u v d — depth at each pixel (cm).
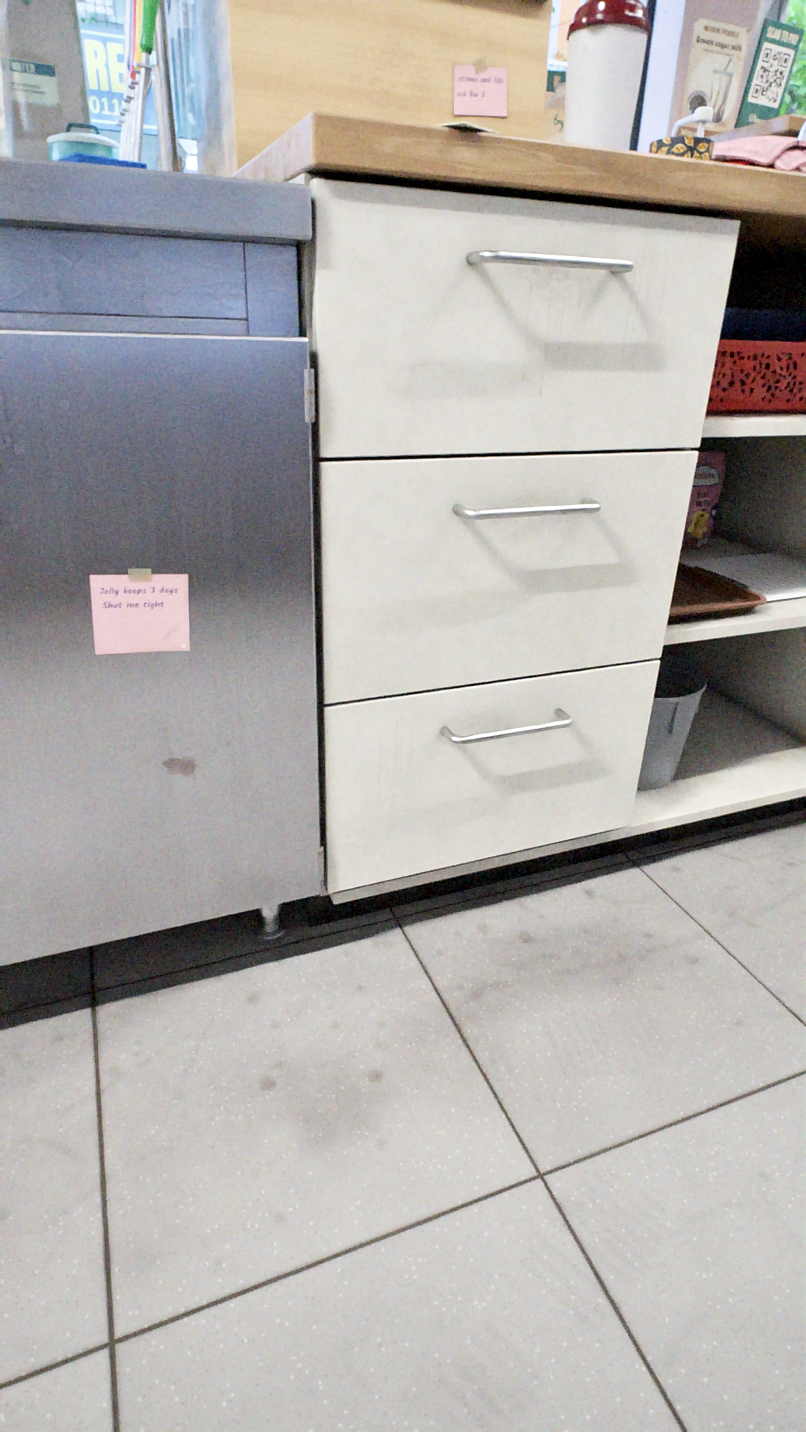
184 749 80.8
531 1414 60.5
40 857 79.9
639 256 77.7
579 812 107.3
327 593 80.3
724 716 149.8
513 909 113.2
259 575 76.1
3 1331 64.4
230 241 67.4
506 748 97.7
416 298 71.6
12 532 66.6
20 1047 89.4
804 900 116.9
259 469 72.0
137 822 82.3
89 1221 72.4
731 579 120.4
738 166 76.7
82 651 72.9
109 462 67.1
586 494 86.8
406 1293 67.8
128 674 75.4
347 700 86.5
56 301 64.6
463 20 96.1
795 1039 93.7
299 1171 77.3
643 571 94.2
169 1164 77.5
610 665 99.3
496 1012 96.0
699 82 350.0
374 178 67.8
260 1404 60.6
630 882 119.6
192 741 80.8
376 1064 88.7
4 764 74.6
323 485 75.6
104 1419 59.4
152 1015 94.1
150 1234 71.6
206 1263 69.5
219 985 98.6
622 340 80.8
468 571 85.3
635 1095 86.1
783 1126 83.2
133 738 78.3
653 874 121.6
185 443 68.7
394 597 83.4
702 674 124.3
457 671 90.2
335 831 93.3
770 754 136.6
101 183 58.9
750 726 146.3
